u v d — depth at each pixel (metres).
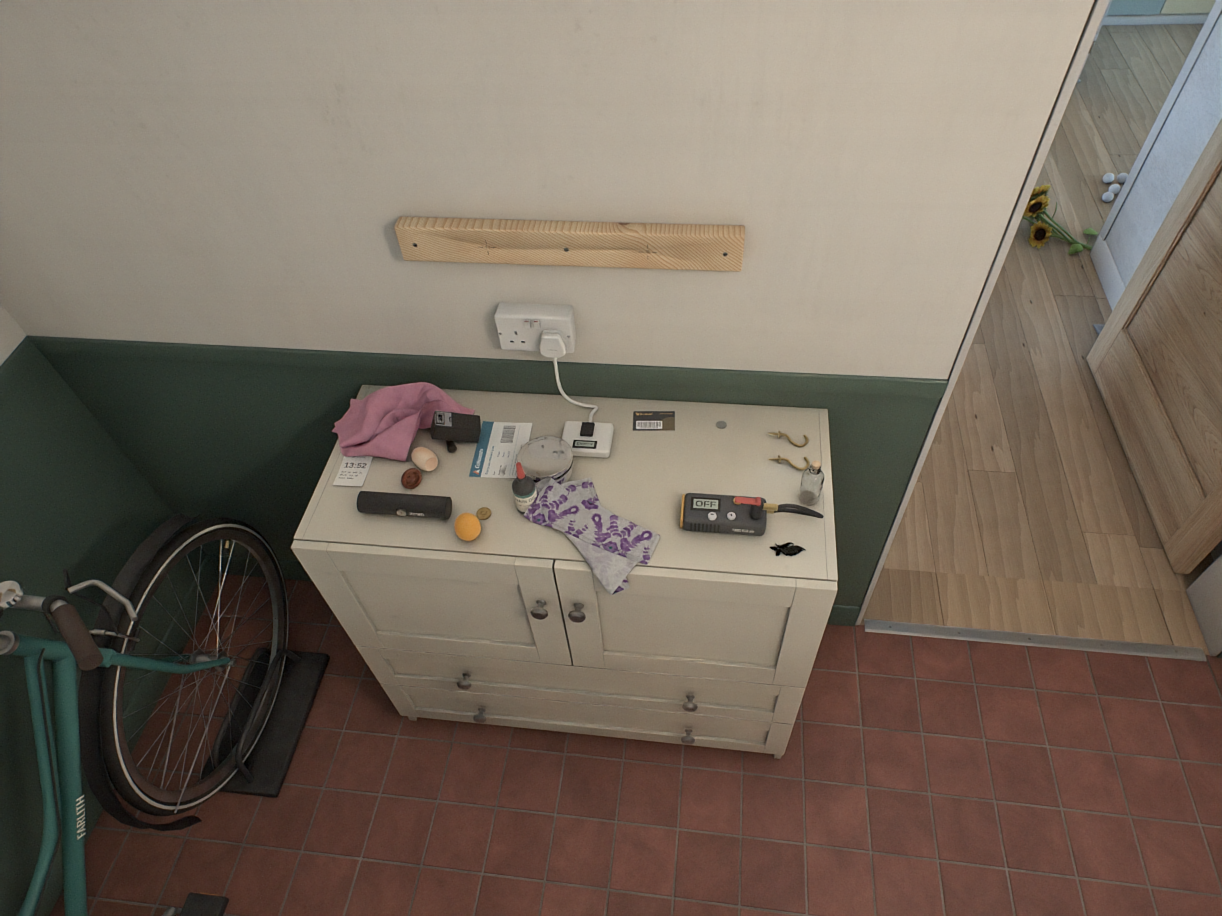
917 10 1.051
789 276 1.396
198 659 1.915
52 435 1.853
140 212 1.466
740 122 1.195
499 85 1.197
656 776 2.057
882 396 1.590
